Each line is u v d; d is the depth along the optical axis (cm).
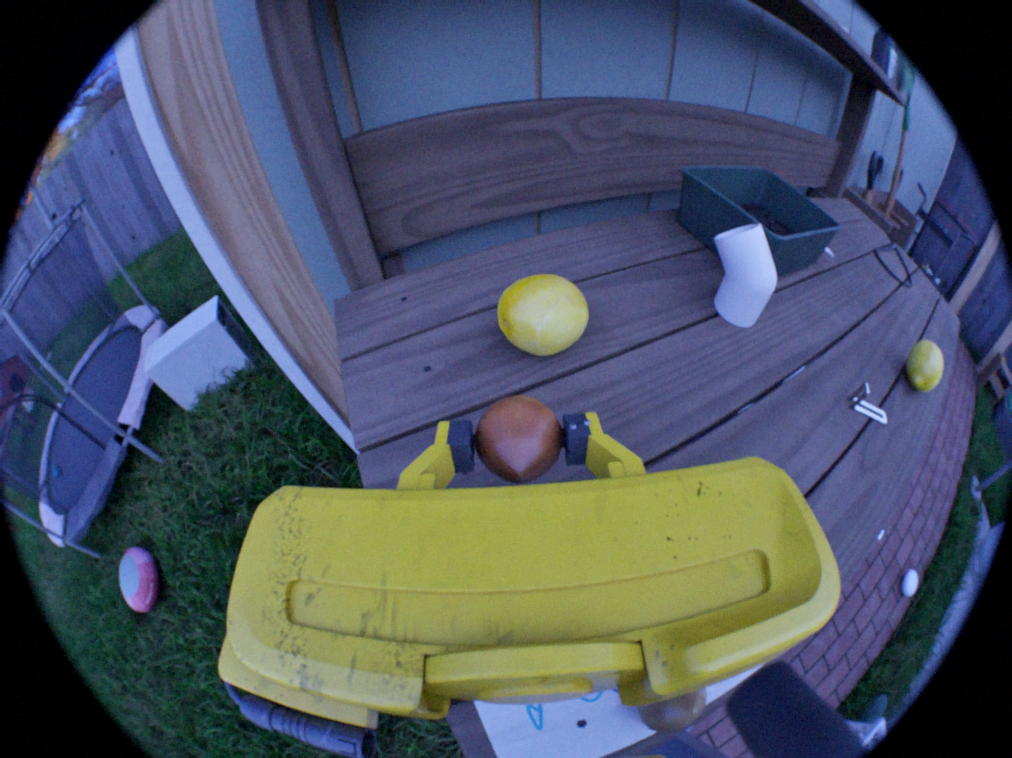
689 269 34.0
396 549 9.6
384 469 23.4
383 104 27.0
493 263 35.0
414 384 27.3
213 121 19.5
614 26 25.6
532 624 7.8
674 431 24.0
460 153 31.1
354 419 25.7
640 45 28.1
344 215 28.0
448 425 15.7
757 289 25.5
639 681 7.6
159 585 78.6
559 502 10.8
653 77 32.3
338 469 114.0
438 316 31.2
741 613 6.6
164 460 103.8
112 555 79.6
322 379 53.0
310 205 32.2
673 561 8.6
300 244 35.1
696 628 6.6
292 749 52.0
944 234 71.6
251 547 9.3
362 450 24.9
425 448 24.2
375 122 28.2
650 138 36.2
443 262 35.6
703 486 10.6
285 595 8.0
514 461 14.0
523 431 14.5
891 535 78.7
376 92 25.6
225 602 84.1
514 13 22.6
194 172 22.1
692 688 6.0
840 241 40.6
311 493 11.4
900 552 72.9
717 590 7.8
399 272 38.1
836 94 36.0
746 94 36.2
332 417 59.2
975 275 95.9
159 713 44.4
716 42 27.9
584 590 8.5
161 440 111.0
